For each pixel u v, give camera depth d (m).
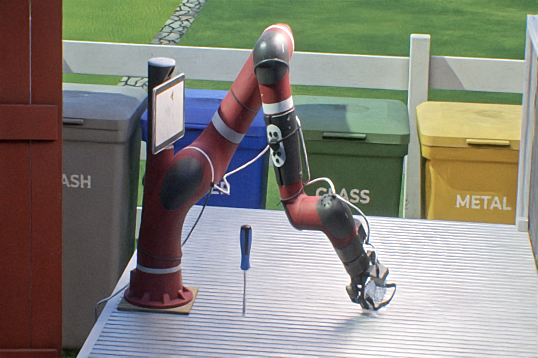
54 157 6.037
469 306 4.910
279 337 4.600
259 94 4.826
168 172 4.732
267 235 5.533
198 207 5.831
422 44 7.461
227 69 7.643
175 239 4.768
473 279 5.158
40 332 6.161
